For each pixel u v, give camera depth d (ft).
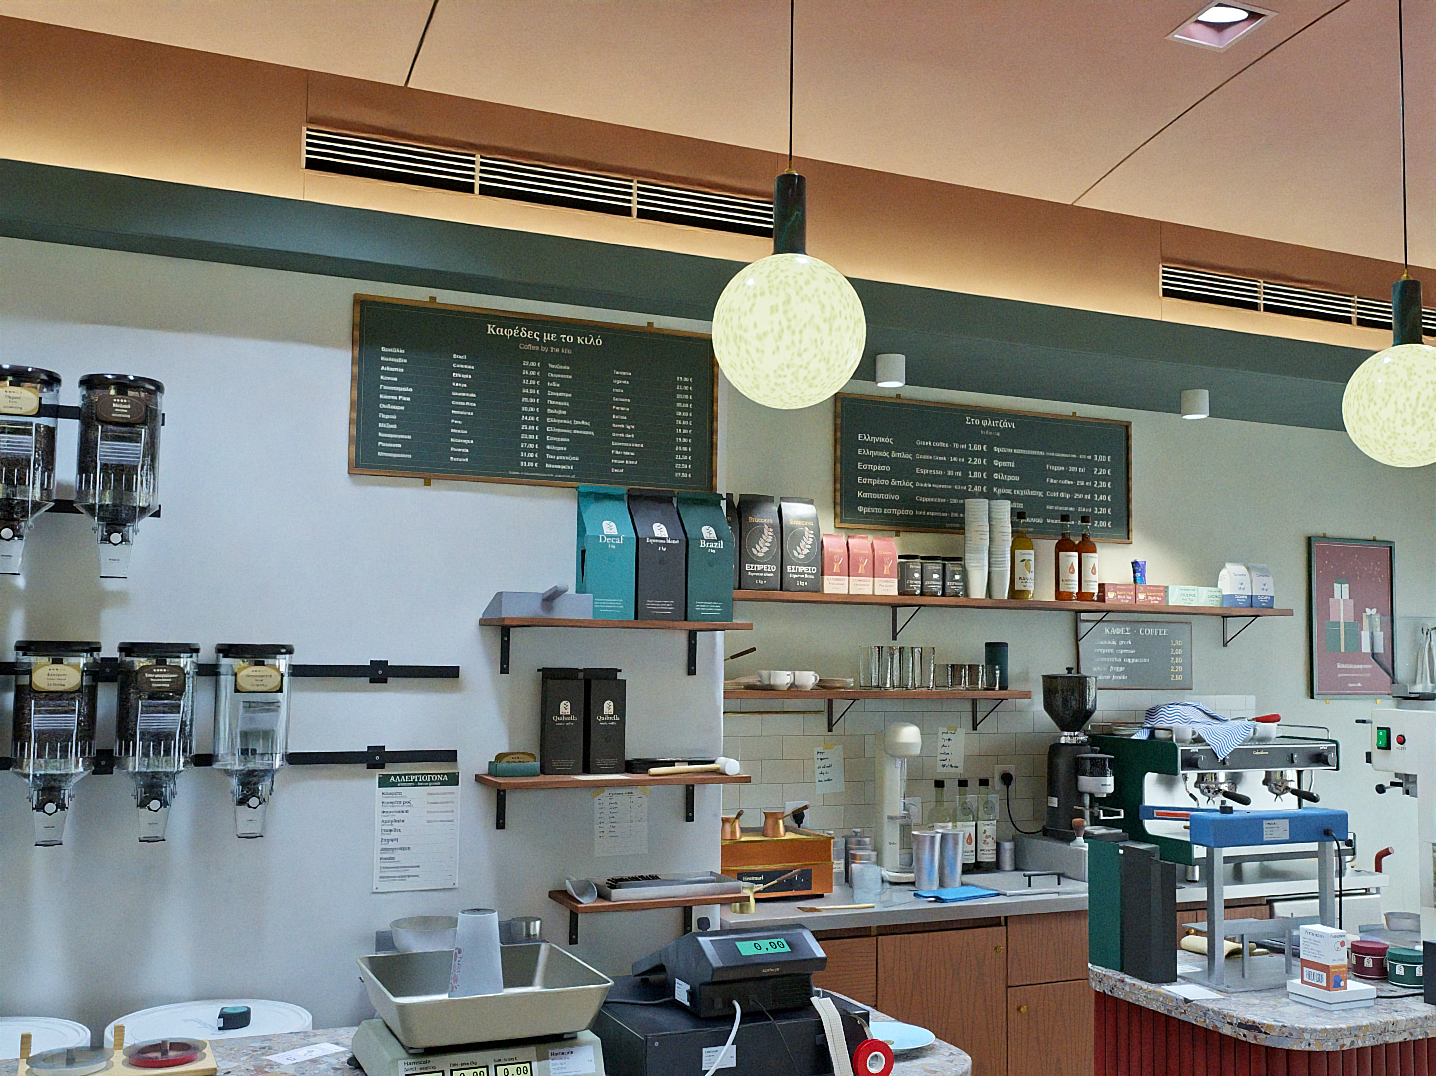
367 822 11.282
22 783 10.287
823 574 14.512
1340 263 16.207
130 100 10.916
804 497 15.111
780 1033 7.061
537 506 12.030
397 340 11.586
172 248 10.709
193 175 11.074
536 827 11.851
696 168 12.889
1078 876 14.646
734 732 14.561
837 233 13.463
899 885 14.390
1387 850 17.889
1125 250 14.908
